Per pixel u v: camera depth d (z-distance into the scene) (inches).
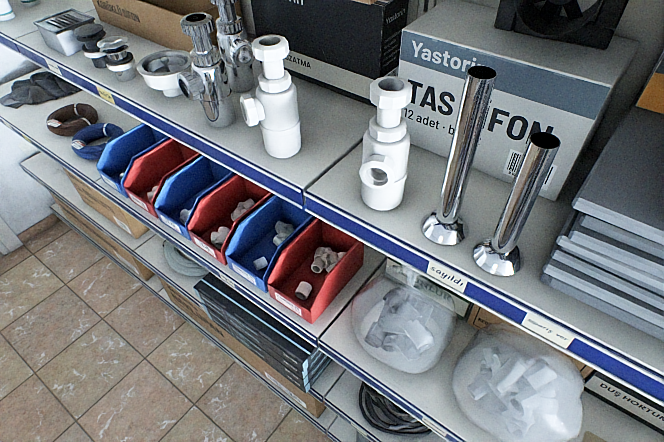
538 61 22.91
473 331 42.73
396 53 32.85
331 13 31.67
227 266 49.07
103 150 57.66
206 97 31.06
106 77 39.09
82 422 69.50
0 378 74.91
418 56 26.55
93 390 73.01
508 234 21.76
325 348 42.75
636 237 17.96
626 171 19.68
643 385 20.12
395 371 40.17
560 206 26.52
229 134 32.59
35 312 83.81
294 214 51.15
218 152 32.16
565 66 22.47
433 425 37.68
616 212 17.97
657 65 21.47
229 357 76.38
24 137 69.51
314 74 36.46
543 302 21.95
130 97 36.62
